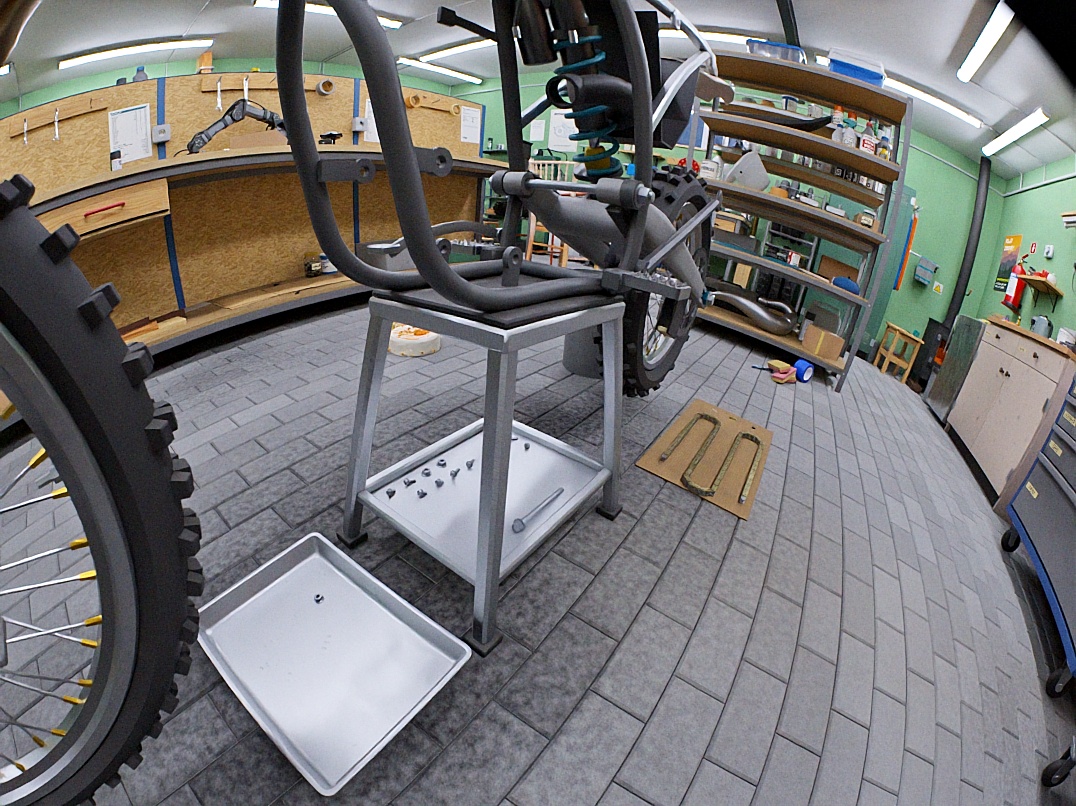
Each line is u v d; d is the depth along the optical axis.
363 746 0.462
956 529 0.902
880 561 0.768
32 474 0.827
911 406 1.975
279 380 1.296
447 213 2.722
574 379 1.403
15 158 0.560
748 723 0.495
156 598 0.284
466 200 2.778
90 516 0.229
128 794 0.337
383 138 0.223
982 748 0.340
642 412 1.246
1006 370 1.010
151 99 0.913
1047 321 0.753
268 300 1.644
